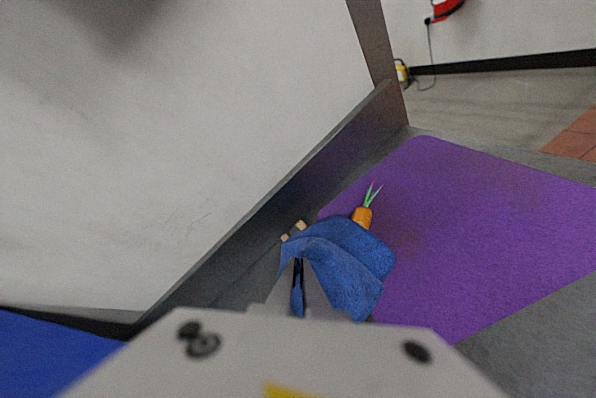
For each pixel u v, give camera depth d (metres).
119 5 0.169
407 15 1.406
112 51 0.182
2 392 0.315
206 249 0.360
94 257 0.284
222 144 0.268
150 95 0.210
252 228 0.339
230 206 0.329
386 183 0.298
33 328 0.283
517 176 0.201
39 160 0.203
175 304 0.368
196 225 0.323
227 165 0.287
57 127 0.195
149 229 0.294
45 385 0.329
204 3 0.188
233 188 0.312
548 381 0.131
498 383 0.143
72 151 0.210
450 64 1.431
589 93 0.880
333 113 0.309
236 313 0.058
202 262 0.339
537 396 0.131
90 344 0.317
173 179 0.267
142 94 0.207
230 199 0.321
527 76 1.102
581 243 0.153
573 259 0.151
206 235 0.342
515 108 1.046
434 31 1.349
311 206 0.368
